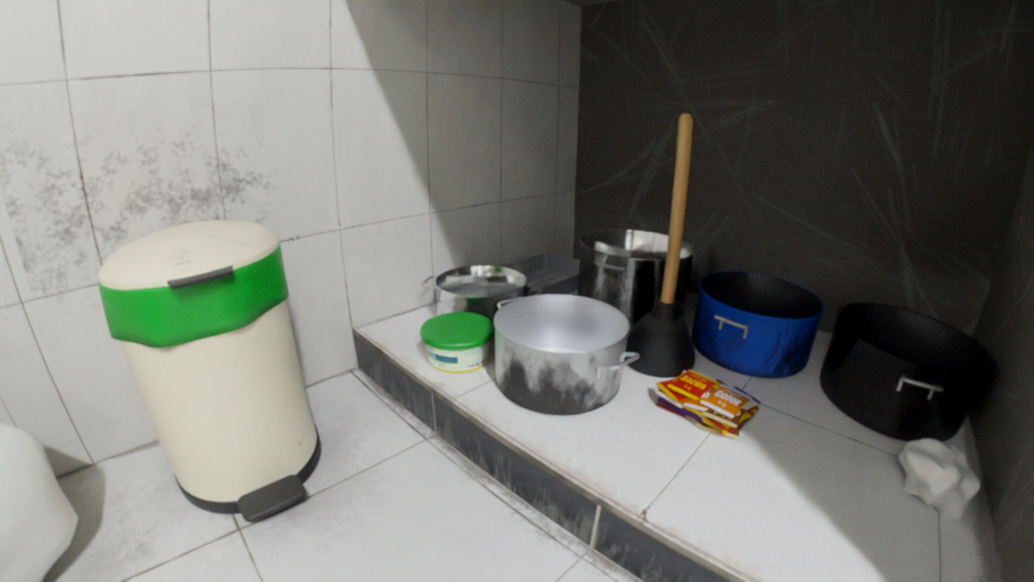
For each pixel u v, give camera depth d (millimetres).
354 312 871
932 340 614
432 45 829
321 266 794
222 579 407
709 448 539
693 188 1025
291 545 474
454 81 894
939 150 612
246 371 478
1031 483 296
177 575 397
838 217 791
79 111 435
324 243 787
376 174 828
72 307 485
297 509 533
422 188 915
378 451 666
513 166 1088
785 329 655
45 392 469
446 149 931
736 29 835
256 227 528
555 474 513
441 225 978
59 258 459
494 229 1098
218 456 472
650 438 566
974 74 533
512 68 998
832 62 714
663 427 587
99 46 429
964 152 580
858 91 694
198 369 433
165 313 393
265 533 485
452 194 977
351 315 868
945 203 626
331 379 860
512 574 463
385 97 793
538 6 997
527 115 1075
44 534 320
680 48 943
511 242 1154
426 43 818
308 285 783
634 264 816
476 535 520
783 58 783
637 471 507
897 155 673
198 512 495
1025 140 499
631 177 1143
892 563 328
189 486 488
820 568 342
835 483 449
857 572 329
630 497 466
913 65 605
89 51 422
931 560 320
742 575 351
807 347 680
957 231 619
